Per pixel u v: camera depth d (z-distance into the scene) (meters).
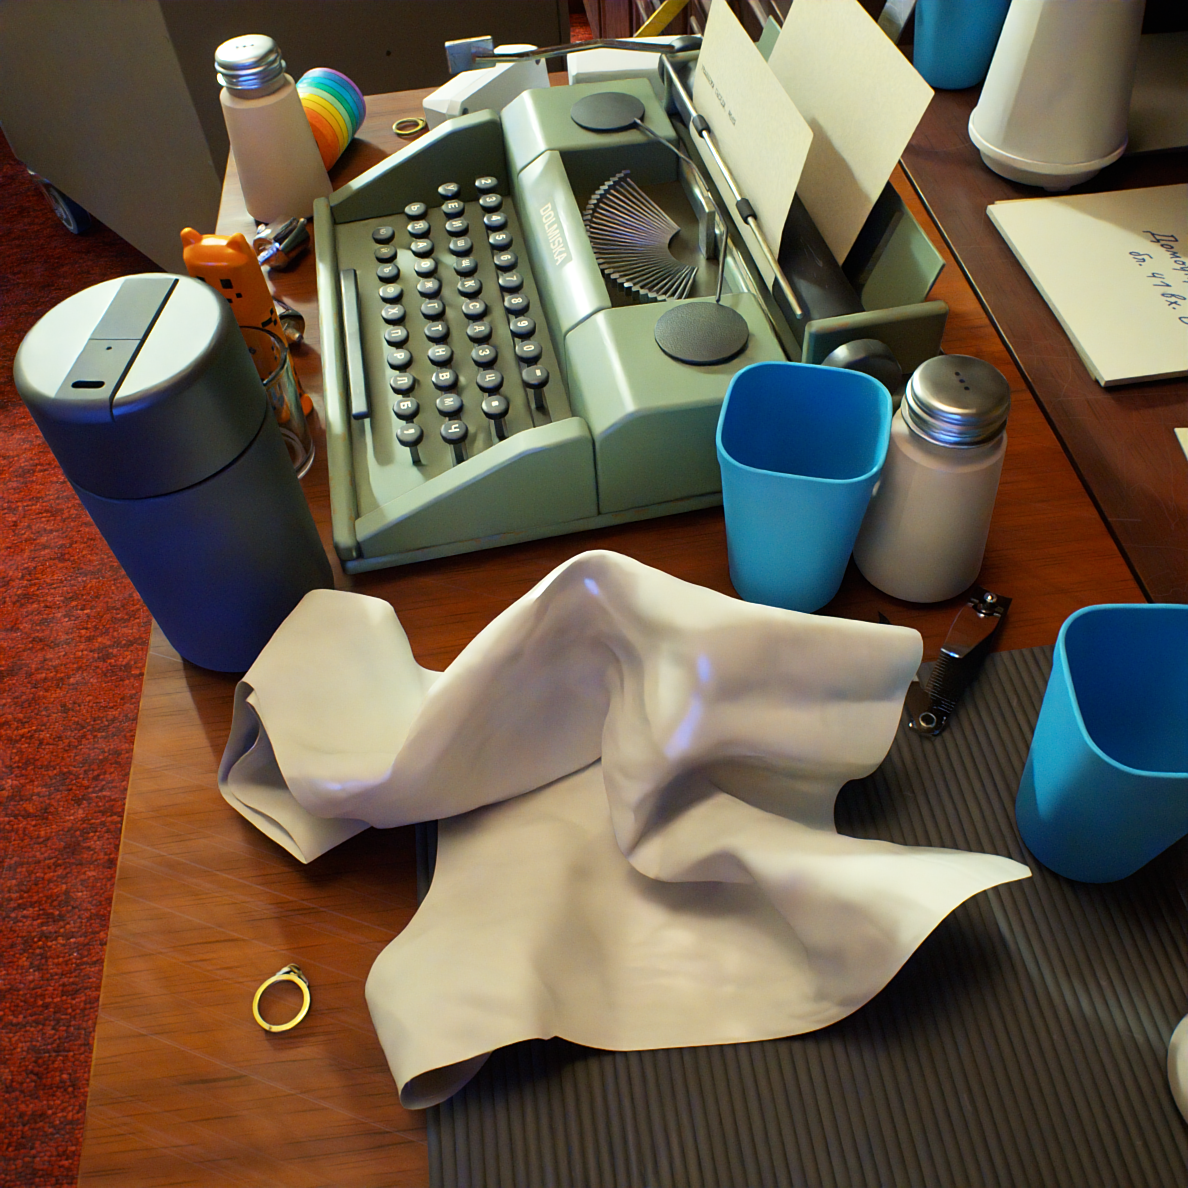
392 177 0.651
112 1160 0.360
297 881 0.420
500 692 0.380
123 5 1.232
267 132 0.647
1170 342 0.570
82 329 0.380
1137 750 0.401
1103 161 0.652
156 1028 0.388
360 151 0.752
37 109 1.714
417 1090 0.349
